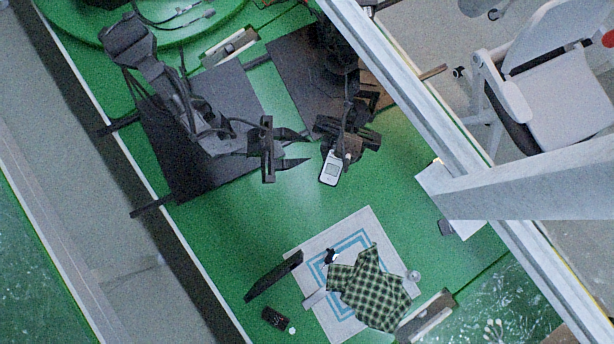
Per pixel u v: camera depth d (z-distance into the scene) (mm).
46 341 1018
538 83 1390
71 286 1049
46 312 1031
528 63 1453
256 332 1027
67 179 1898
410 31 2049
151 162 1106
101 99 1138
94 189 1890
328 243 1068
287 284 1049
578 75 1399
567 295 370
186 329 1778
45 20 1190
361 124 678
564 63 1398
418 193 1095
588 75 1399
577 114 1370
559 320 1036
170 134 1094
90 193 1886
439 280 1053
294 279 1052
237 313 1035
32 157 1916
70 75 1994
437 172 431
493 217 318
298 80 1124
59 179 1897
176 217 1079
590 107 1375
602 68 1668
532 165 254
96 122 1950
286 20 1187
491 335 1016
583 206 209
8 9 2060
